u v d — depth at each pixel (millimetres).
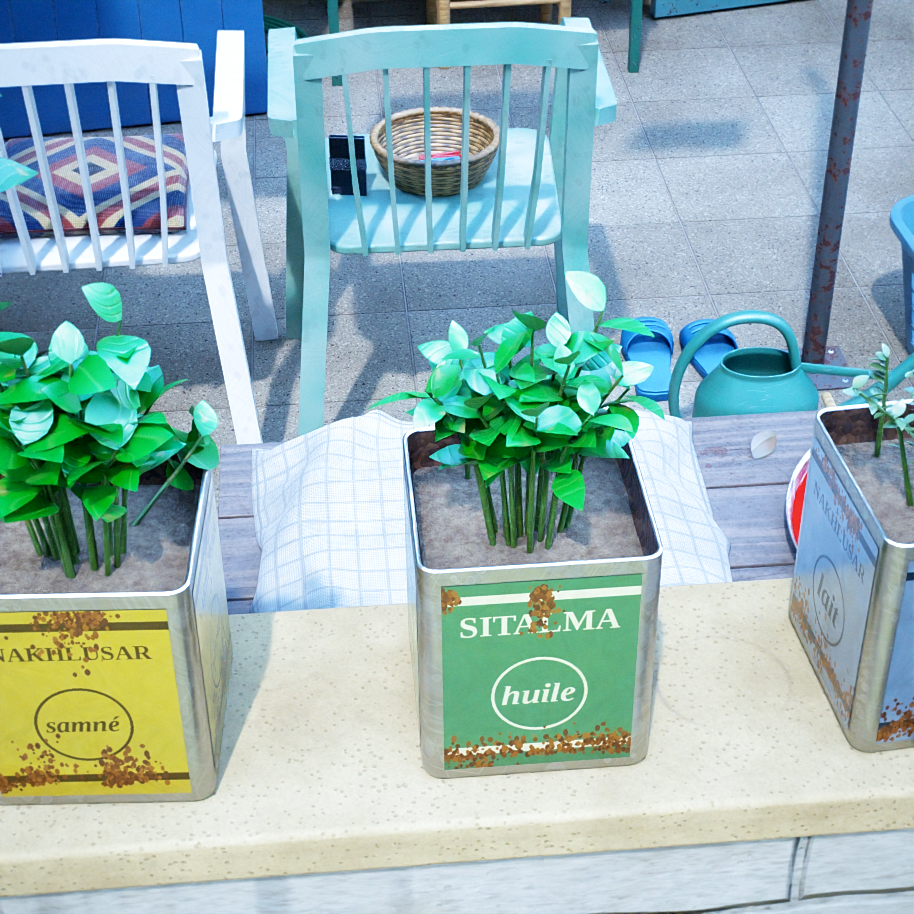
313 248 2750
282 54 2854
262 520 1702
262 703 1206
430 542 1106
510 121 4141
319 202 2686
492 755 1133
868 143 4026
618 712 1120
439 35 2471
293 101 2692
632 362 1043
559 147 3129
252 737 1180
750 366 2994
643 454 1705
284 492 1701
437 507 1132
